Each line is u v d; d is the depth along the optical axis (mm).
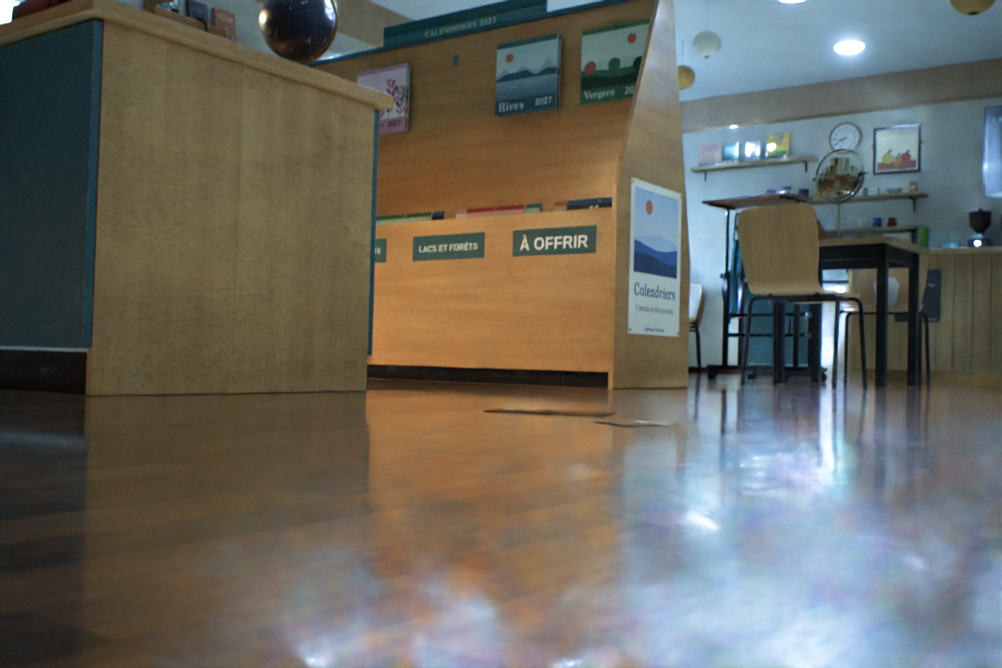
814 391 3915
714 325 10284
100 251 2035
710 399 2759
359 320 2655
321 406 1875
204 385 2248
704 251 10375
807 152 9786
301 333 2486
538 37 4104
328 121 2557
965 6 6481
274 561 475
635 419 1716
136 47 2099
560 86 4084
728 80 9761
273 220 2410
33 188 2131
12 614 369
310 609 388
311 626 364
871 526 625
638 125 3656
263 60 2342
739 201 6345
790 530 603
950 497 777
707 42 7518
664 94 3827
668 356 3871
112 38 2053
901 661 339
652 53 3743
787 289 4664
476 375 3894
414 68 4541
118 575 437
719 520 634
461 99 4378
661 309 3813
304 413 1644
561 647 345
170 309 2173
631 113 3629
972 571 493
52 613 372
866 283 6098
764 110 10053
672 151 3887
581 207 3982
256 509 630
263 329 2387
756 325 9401
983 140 8875
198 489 714
